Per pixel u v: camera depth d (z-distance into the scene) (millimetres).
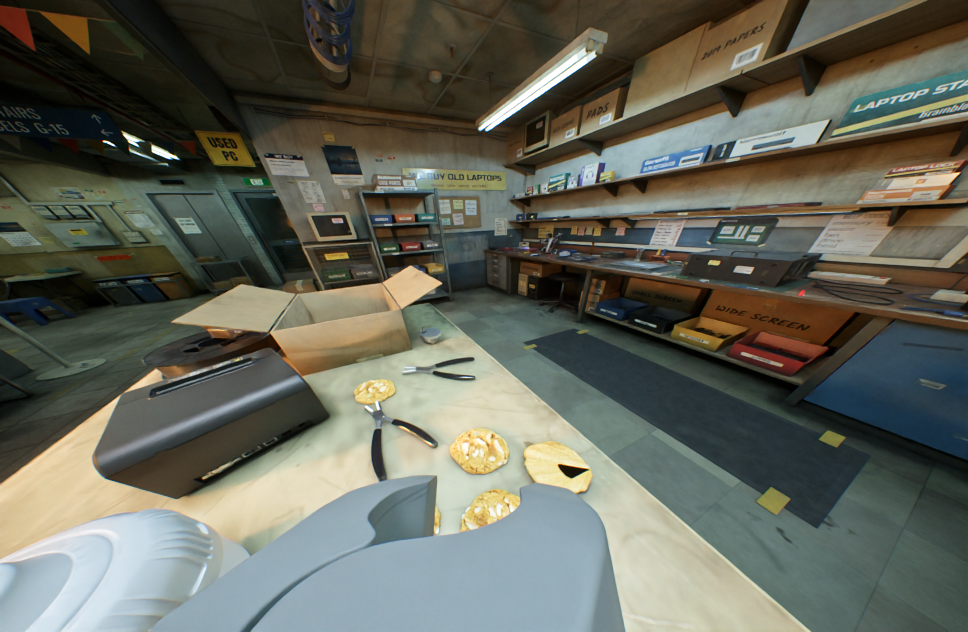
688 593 170
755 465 982
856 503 844
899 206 1066
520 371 1674
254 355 354
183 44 1320
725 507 850
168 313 3335
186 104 2092
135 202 3547
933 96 1013
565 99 2331
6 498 256
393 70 1775
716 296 1749
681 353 1796
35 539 219
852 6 987
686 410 1273
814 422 1168
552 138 2363
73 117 1592
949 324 833
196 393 266
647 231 2186
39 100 1870
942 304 955
